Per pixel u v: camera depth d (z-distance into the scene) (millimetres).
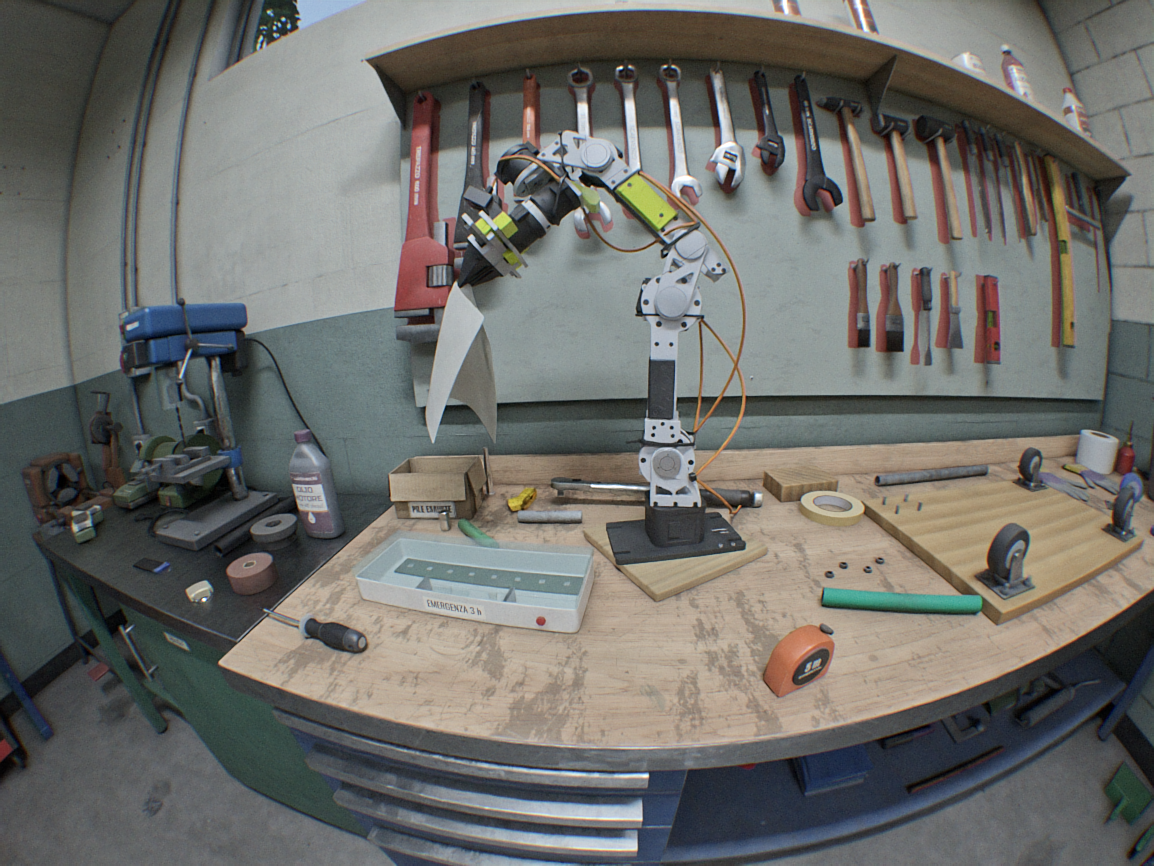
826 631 351
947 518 580
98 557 632
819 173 696
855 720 294
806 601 490
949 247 721
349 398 1035
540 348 913
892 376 829
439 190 843
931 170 675
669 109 741
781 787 724
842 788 666
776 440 940
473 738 338
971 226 691
